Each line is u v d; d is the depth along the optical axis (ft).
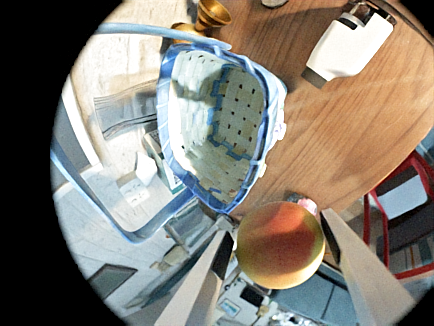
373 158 0.494
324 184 0.689
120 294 1.374
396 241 2.172
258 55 0.551
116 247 1.064
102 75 0.369
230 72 0.630
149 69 0.627
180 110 0.576
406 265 1.402
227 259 0.238
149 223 0.451
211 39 0.248
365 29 0.227
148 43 0.492
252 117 0.727
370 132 0.460
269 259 0.192
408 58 0.238
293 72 0.518
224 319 7.621
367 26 0.217
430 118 0.275
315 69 0.383
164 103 0.479
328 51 0.328
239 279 10.324
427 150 1.718
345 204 0.667
